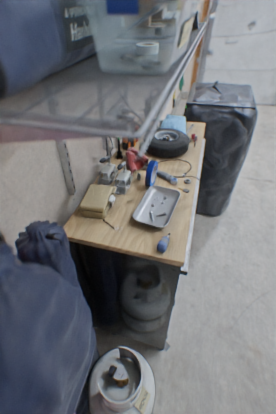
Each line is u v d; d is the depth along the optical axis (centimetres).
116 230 90.3
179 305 166.7
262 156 314.5
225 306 165.7
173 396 130.1
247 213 234.5
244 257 195.9
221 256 197.0
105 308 119.7
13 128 39.9
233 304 166.7
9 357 36.3
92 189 99.8
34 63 40.7
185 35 55.4
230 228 220.1
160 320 110.9
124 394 103.8
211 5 394.4
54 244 63.2
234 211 237.0
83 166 115.1
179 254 81.5
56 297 47.1
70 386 58.2
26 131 39.5
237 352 144.9
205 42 416.8
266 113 422.8
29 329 39.7
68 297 51.5
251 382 135.3
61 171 96.5
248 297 170.3
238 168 196.3
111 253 88.1
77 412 115.8
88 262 96.7
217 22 398.9
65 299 50.4
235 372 137.9
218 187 207.1
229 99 177.2
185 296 171.5
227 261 193.2
